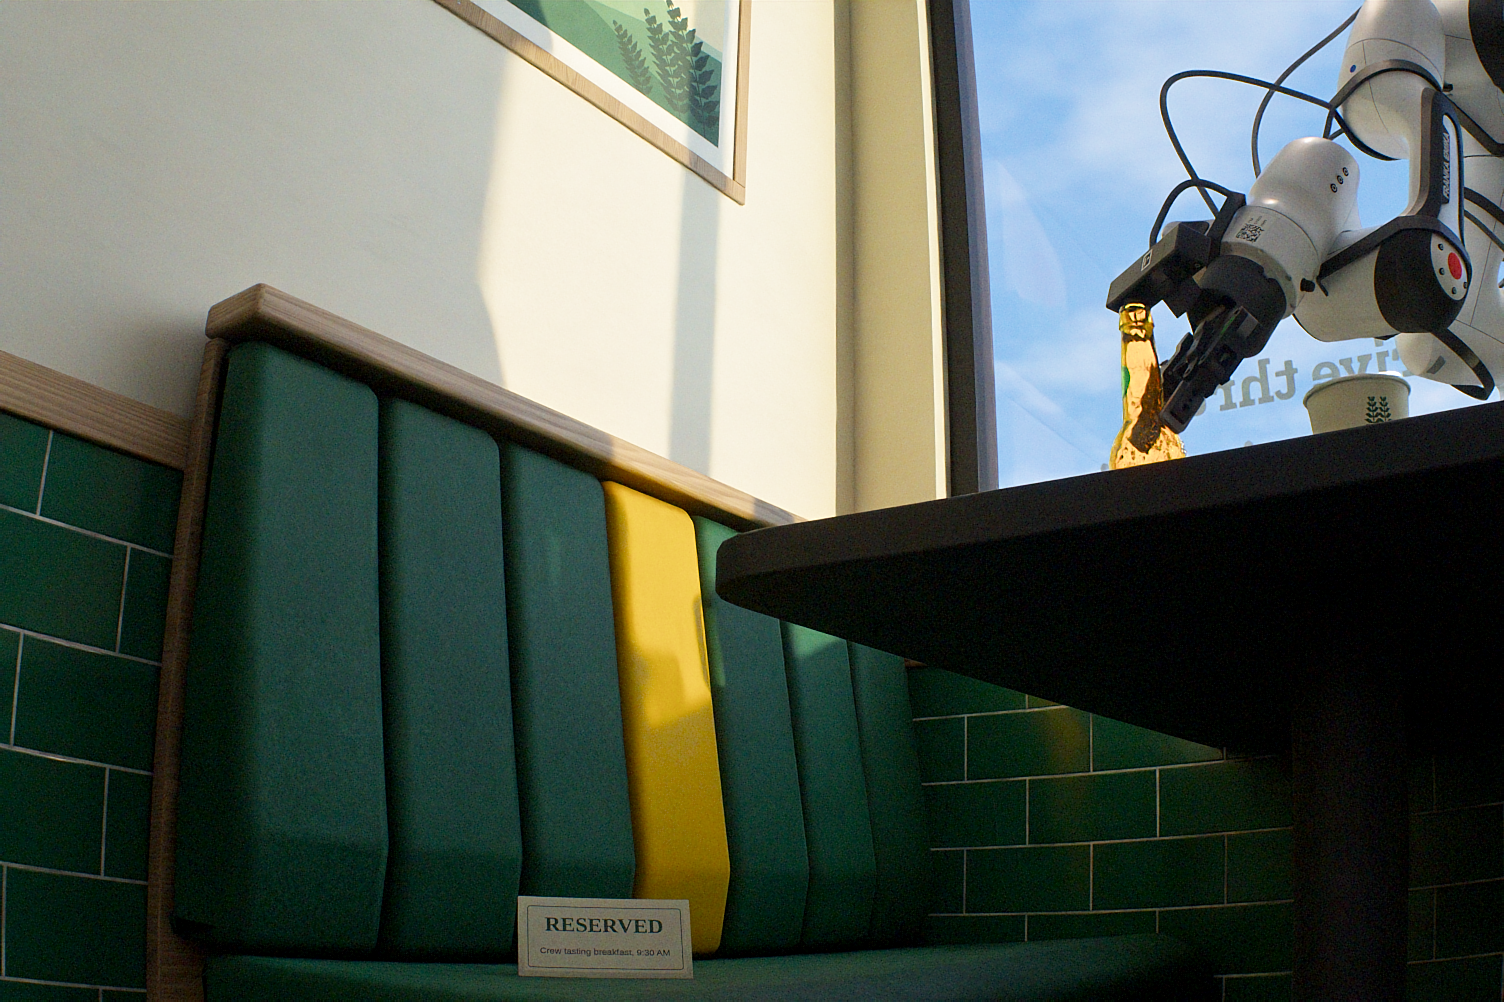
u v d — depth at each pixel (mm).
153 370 1137
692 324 1872
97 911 978
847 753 1770
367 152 1403
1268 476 607
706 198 1952
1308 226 1012
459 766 1186
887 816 1806
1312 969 689
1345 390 809
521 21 1650
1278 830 1622
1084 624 889
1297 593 765
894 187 2291
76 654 1015
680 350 1839
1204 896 1655
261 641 1041
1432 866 1480
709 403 1877
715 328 1918
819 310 2175
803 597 817
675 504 1662
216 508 1096
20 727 954
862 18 2443
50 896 942
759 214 2068
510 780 1235
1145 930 1689
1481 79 1176
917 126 2297
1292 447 603
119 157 1124
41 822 952
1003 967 1199
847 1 2470
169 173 1173
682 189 1904
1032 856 1819
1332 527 650
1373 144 1140
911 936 1813
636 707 1436
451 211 1504
